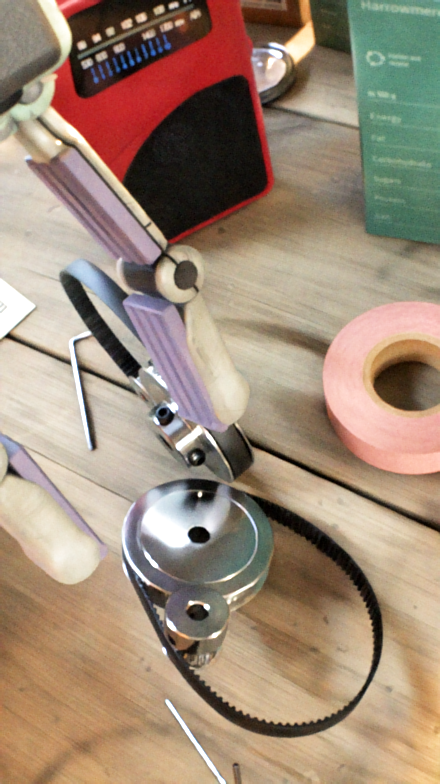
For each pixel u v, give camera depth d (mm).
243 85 236
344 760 203
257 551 214
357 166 283
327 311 259
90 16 189
